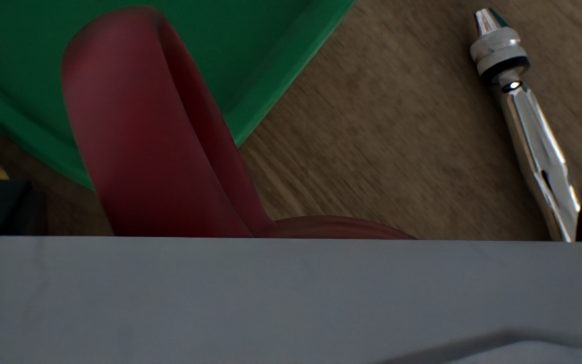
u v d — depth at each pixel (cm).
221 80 29.3
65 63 14.4
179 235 13.2
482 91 37.4
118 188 13.3
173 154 13.3
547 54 38.3
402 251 7.1
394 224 35.4
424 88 37.0
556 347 5.4
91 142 13.4
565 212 34.8
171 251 6.9
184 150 13.3
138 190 13.2
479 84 37.4
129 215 13.3
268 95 29.2
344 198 35.4
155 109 13.4
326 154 35.7
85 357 5.2
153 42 14.1
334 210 35.2
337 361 5.2
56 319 5.7
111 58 13.8
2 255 6.7
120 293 6.1
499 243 7.4
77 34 15.1
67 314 5.7
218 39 29.7
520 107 35.8
